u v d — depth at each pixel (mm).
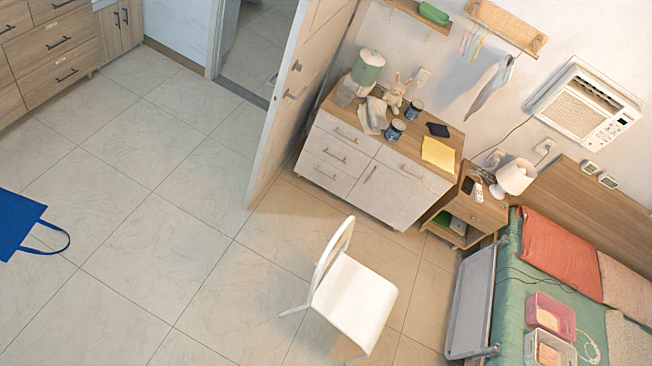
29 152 2029
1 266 1631
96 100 2416
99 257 1832
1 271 1619
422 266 2488
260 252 2163
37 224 1813
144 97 2573
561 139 2070
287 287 2087
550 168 2168
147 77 2698
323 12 1446
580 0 1567
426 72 2104
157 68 2788
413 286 2369
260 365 1788
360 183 2310
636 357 1936
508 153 2284
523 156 2253
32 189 1910
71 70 2218
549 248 2117
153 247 1965
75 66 2232
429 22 1768
